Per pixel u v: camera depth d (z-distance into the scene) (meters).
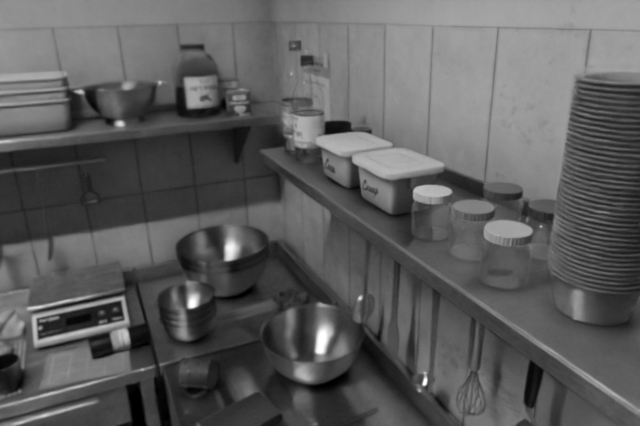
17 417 1.490
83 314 1.765
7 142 1.558
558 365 0.585
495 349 1.126
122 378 1.580
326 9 1.588
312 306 1.674
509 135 0.986
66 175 1.911
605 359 0.574
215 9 1.940
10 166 1.829
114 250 2.066
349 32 1.482
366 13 1.382
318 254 1.982
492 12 0.974
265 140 2.177
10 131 1.602
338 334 1.655
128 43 1.858
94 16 1.790
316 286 1.953
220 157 2.122
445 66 1.123
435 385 1.373
